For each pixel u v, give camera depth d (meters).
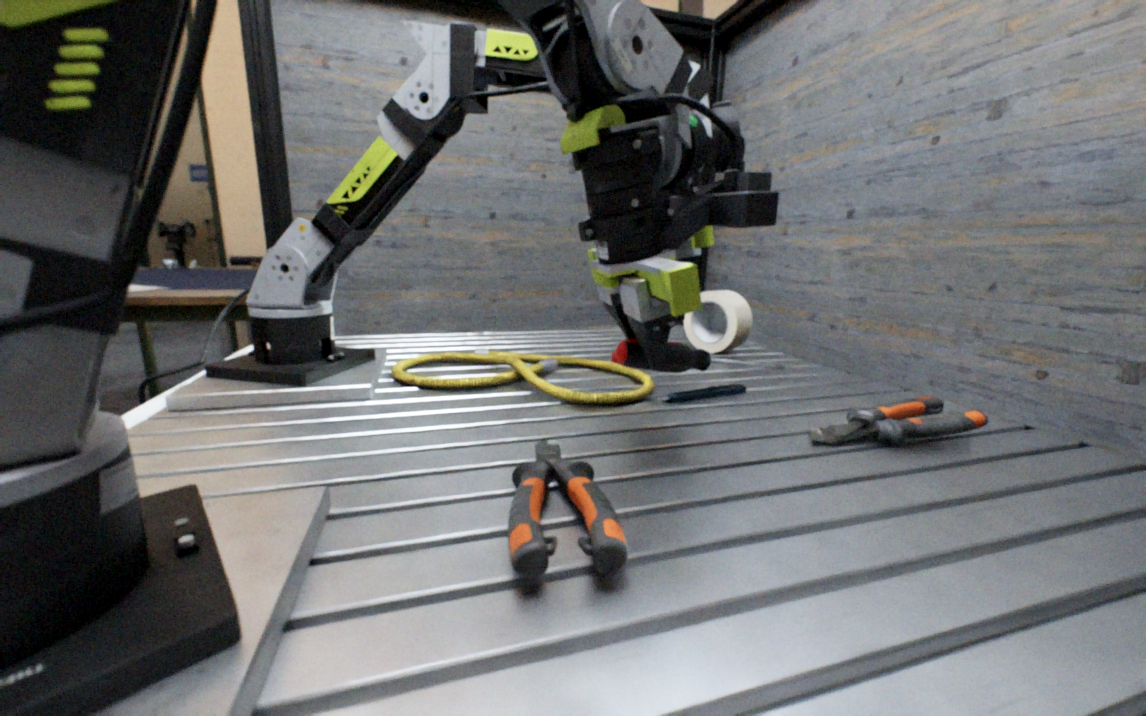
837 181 0.743
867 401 0.588
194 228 5.602
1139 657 0.216
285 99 0.826
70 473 0.170
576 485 0.316
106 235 0.168
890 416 0.487
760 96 0.906
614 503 0.335
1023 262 0.514
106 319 0.167
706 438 0.457
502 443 0.441
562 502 0.334
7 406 0.157
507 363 0.663
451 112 0.492
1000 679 0.202
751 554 0.282
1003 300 0.533
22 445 0.160
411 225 0.932
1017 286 0.520
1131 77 0.430
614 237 0.356
